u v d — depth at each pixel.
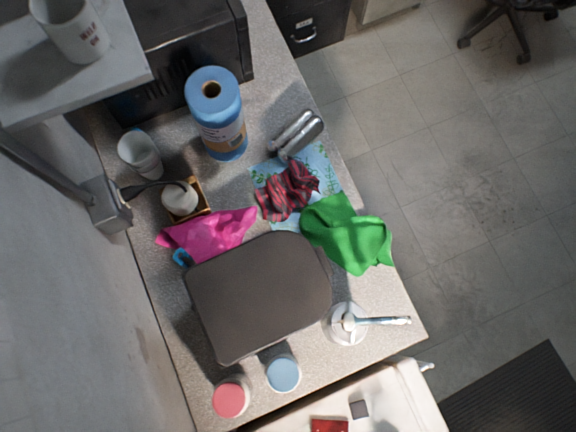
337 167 1.271
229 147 1.180
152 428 0.839
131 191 1.018
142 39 1.031
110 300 0.897
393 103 2.322
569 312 2.084
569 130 2.298
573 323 2.073
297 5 1.992
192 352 1.150
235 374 1.093
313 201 1.245
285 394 1.129
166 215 1.233
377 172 2.233
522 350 2.042
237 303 0.858
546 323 2.071
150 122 1.297
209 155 1.275
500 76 2.365
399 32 2.420
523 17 2.451
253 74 1.290
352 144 2.266
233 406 0.948
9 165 0.697
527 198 2.210
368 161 2.246
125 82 0.741
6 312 0.530
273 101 1.317
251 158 1.275
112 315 0.874
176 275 1.195
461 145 2.272
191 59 1.116
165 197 1.179
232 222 1.176
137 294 1.104
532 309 2.085
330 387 1.331
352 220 1.221
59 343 0.624
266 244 0.884
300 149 1.251
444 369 2.019
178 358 1.146
